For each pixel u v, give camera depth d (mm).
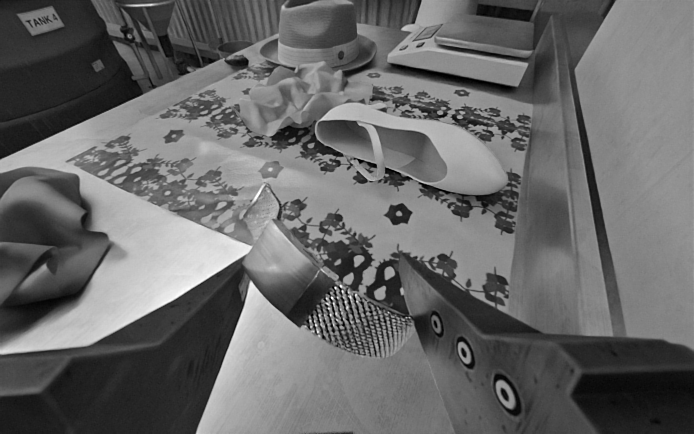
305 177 370
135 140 430
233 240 306
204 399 87
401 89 567
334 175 378
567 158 285
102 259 287
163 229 315
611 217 359
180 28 2832
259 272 104
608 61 538
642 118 370
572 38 954
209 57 2718
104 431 52
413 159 396
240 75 602
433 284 96
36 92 1647
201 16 2627
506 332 72
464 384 79
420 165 392
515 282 276
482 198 356
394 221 325
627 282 294
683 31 352
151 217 326
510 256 294
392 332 107
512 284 275
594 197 438
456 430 85
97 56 1912
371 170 390
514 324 75
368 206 340
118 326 242
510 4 1519
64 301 256
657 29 412
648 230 292
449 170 316
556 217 255
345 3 644
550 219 266
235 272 103
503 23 645
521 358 59
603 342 51
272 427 196
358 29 850
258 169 383
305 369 221
